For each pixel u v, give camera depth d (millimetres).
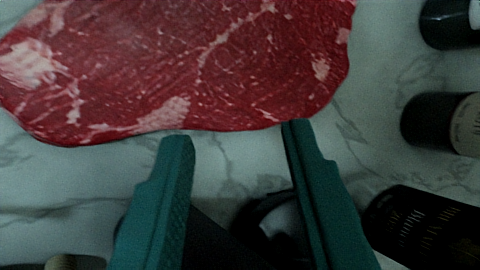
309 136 136
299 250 286
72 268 252
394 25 345
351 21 306
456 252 232
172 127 265
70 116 234
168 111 259
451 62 384
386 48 346
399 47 352
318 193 107
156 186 123
